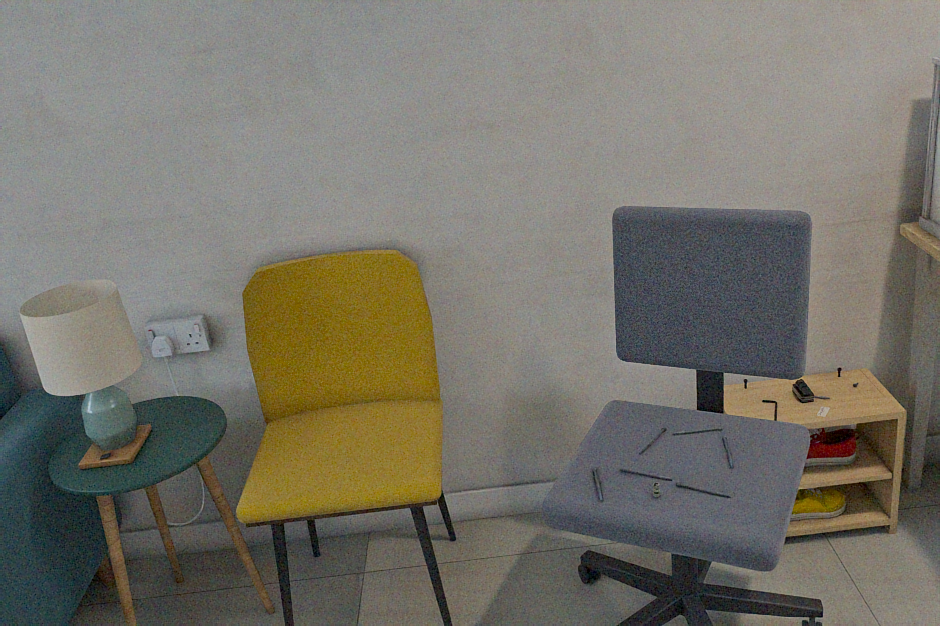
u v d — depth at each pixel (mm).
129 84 2015
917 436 2319
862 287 2259
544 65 2018
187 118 2048
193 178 2106
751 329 1887
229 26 1969
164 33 1972
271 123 2057
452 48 1998
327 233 2169
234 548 2532
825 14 1987
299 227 2161
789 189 2150
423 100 2044
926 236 2064
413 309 2155
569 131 2080
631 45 2005
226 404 2355
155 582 2439
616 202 2153
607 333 2295
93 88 2016
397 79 2023
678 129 2084
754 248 1829
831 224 2188
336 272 2164
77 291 1985
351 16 1966
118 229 2153
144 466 1943
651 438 1914
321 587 2333
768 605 1938
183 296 2227
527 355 2316
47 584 2014
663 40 2002
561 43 1999
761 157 2116
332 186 2121
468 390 2354
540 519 2474
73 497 2180
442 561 2365
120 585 2040
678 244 1901
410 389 2225
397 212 2151
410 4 1959
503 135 2081
